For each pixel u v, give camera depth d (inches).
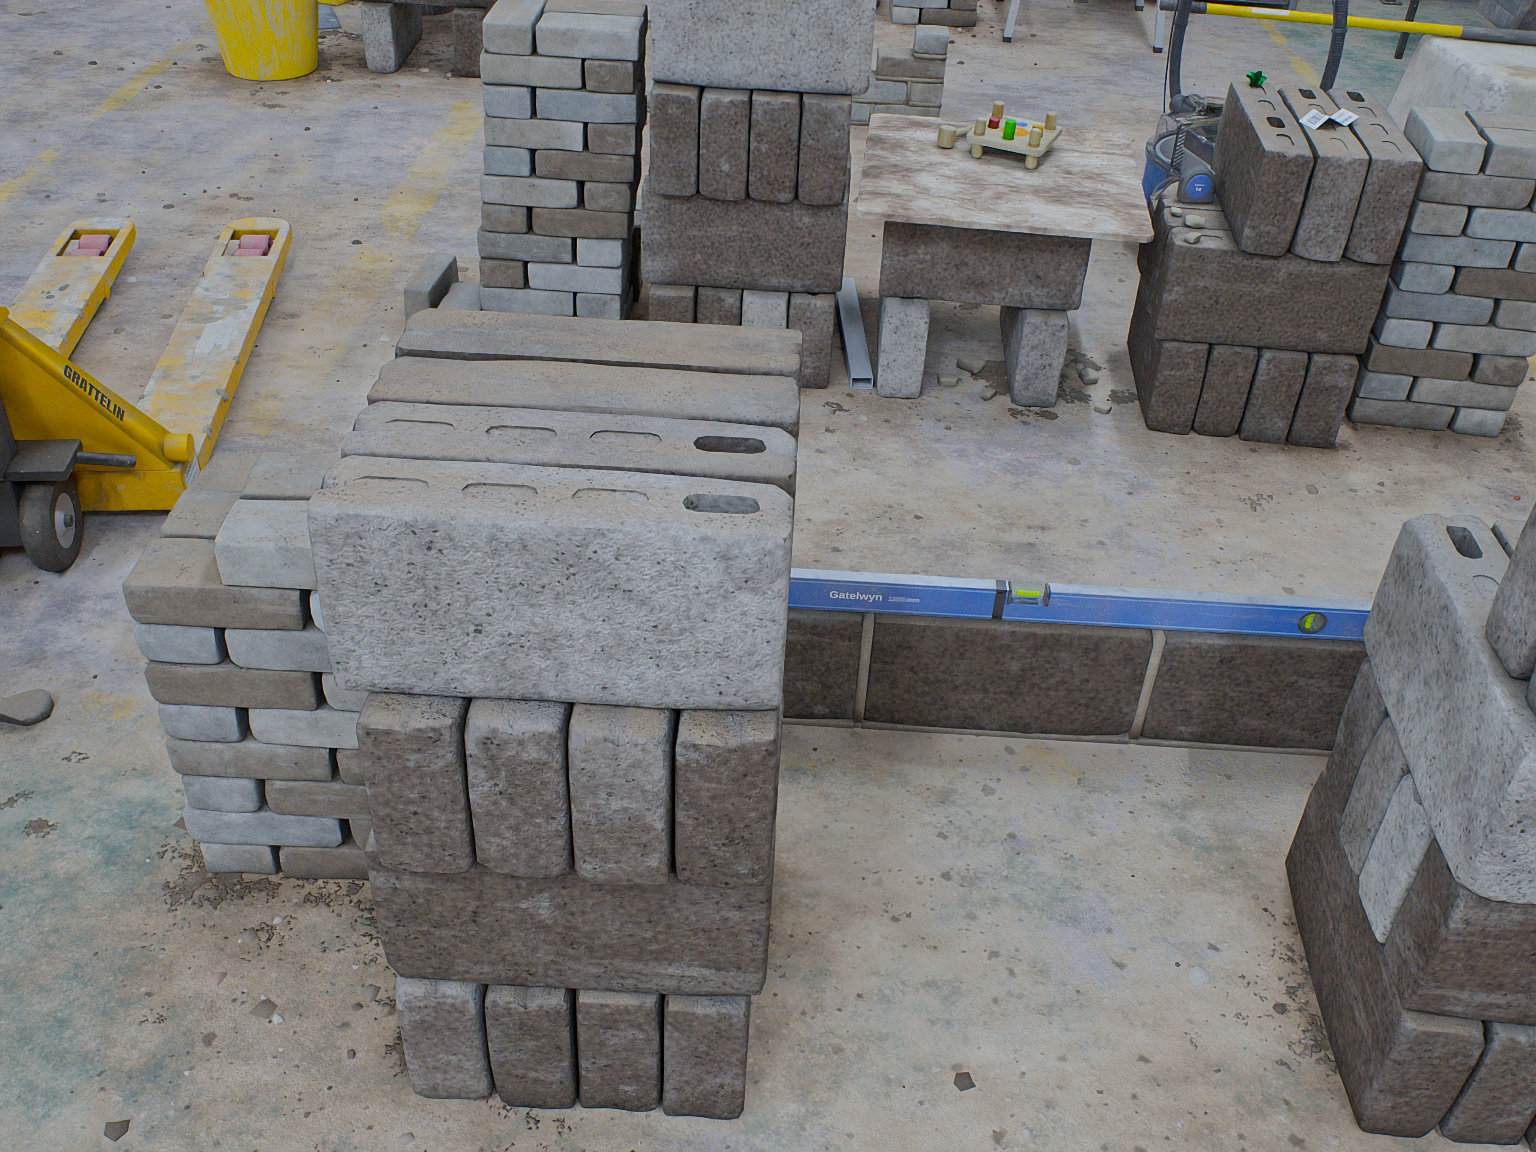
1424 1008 65.76
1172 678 89.23
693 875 59.05
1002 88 197.66
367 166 164.83
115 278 139.25
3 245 143.95
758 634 53.25
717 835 57.61
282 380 125.04
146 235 147.35
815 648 88.87
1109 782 89.87
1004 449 121.32
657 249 122.40
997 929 80.13
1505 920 61.96
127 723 90.08
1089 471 119.13
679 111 114.17
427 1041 67.21
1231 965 78.86
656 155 116.40
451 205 157.02
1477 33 152.77
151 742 88.84
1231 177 119.01
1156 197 121.73
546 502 51.77
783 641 53.57
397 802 56.88
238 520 68.58
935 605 87.63
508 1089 68.87
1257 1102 72.07
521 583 52.21
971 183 121.89
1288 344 119.24
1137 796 88.99
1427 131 114.44
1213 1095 72.27
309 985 75.07
